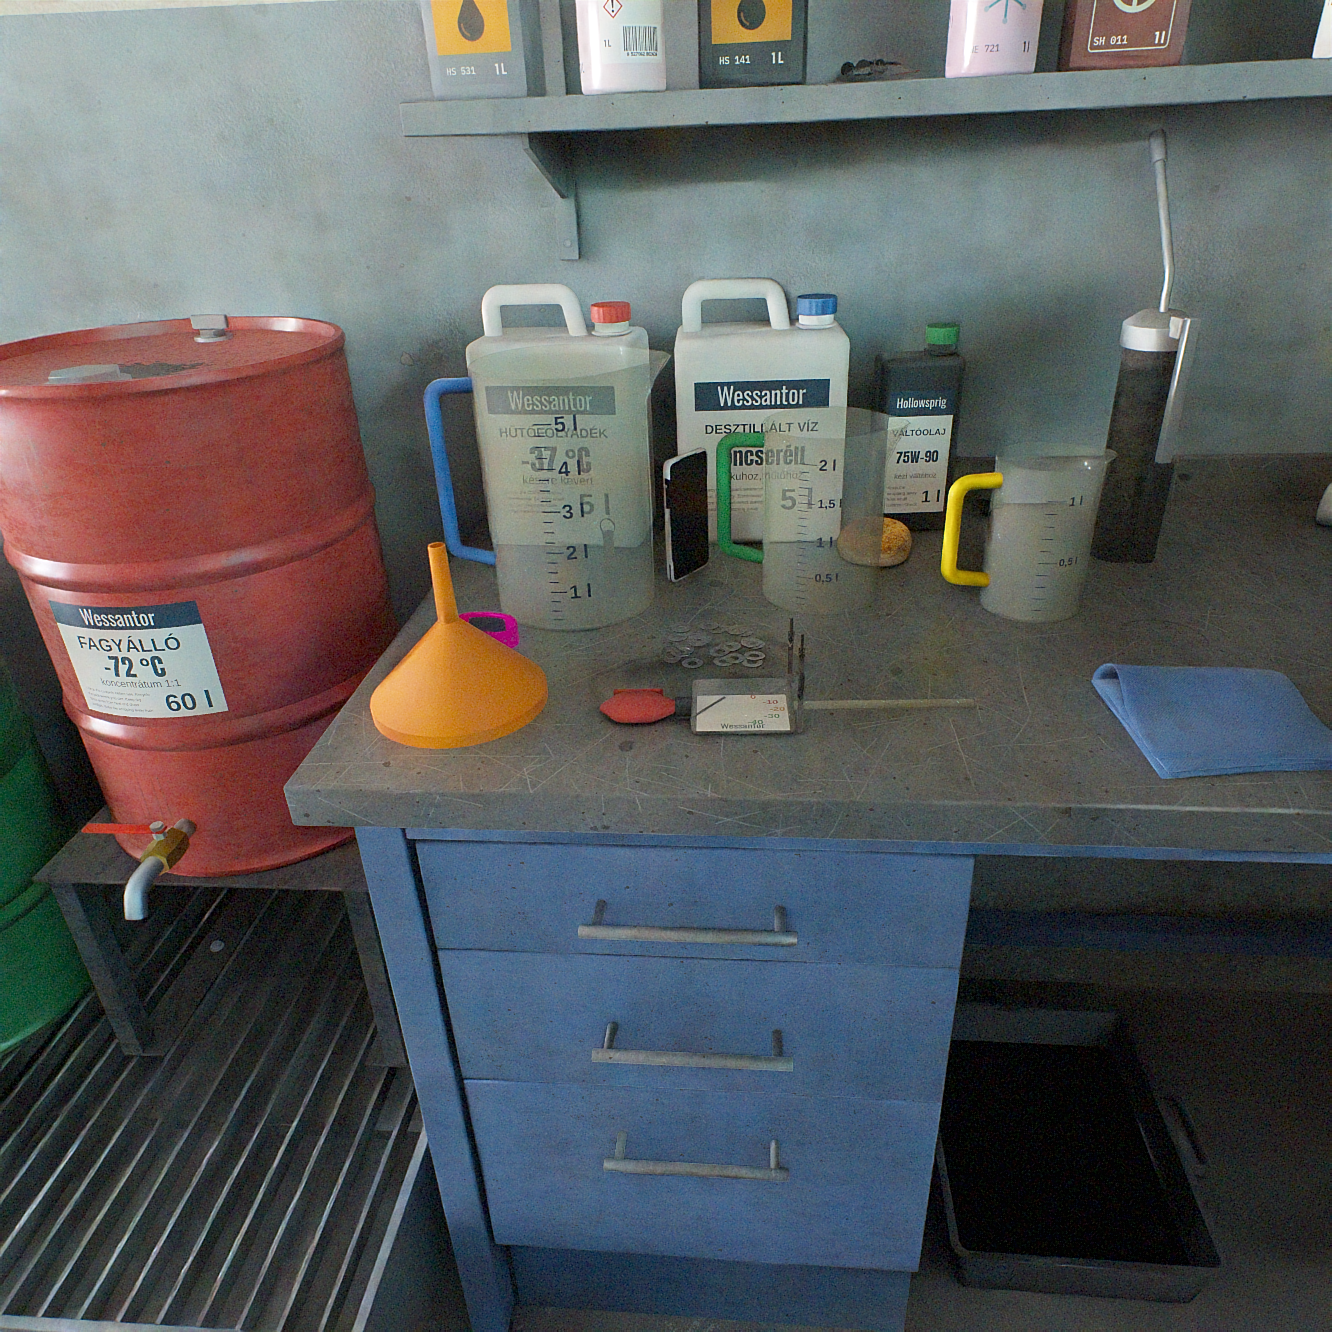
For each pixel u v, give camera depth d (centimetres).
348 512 111.5
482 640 87.0
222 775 111.2
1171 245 100.5
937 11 108.4
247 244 126.4
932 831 75.7
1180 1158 133.5
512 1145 105.6
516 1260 124.7
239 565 101.5
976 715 85.0
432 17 97.8
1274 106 110.0
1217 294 119.5
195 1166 141.2
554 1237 113.0
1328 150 111.5
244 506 100.1
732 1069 96.9
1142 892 163.7
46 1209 117.5
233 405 96.2
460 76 99.7
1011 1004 157.5
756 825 76.9
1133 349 103.2
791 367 111.5
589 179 119.3
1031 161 114.4
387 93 116.8
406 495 141.0
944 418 116.8
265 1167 140.6
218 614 103.0
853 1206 105.5
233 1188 117.5
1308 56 107.6
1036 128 112.8
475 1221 112.3
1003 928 159.3
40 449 93.2
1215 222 115.8
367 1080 152.9
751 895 86.0
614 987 92.9
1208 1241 124.5
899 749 80.8
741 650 97.3
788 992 91.2
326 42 114.9
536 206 121.2
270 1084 153.0
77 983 143.4
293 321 121.5
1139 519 107.6
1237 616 100.0
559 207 120.0
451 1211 111.8
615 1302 127.3
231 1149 143.3
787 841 82.7
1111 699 84.5
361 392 134.4
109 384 90.3
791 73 99.1
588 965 91.8
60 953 139.8
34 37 117.3
